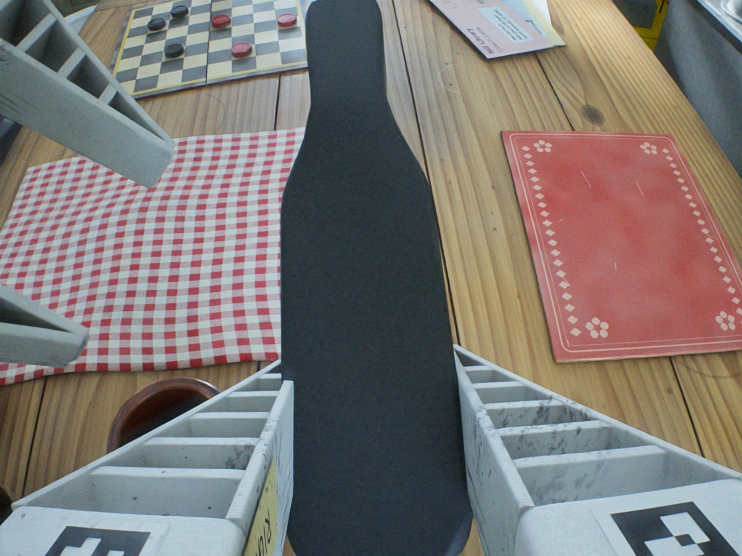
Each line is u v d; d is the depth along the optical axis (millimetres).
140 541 66
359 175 152
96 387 428
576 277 474
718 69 1062
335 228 146
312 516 117
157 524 70
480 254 498
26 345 96
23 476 381
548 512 72
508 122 610
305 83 664
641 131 601
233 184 558
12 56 108
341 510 117
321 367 131
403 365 130
